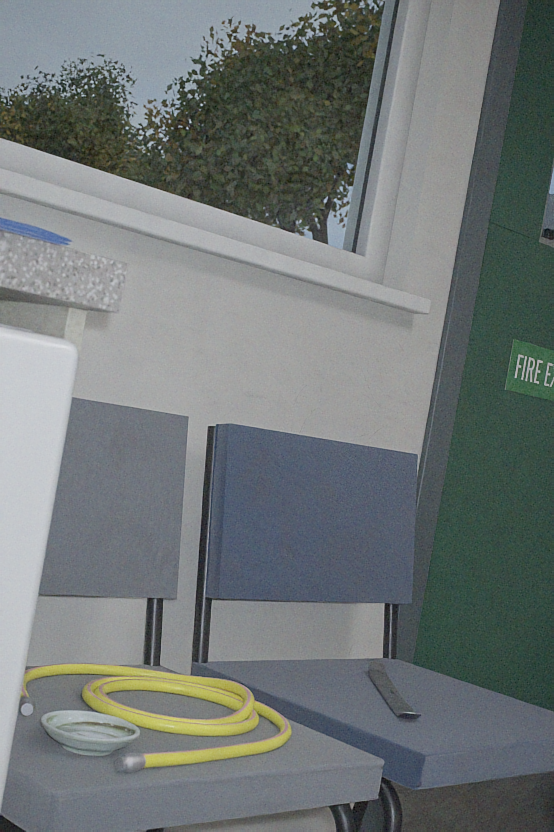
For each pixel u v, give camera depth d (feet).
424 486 7.023
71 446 4.993
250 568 5.707
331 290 6.383
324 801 4.271
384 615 6.592
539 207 8.059
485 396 7.908
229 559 5.619
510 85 7.117
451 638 7.972
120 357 5.518
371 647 6.947
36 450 2.942
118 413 5.174
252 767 4.073
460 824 8.284
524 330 8.110
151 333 5.621
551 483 8.541
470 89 6.949
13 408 2.885
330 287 6.278
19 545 2.942
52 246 2.904
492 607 8.241
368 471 6.322
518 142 7.823
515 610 8.429
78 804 3.542
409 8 6.773
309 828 6.773
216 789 3.905
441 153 6.845
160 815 3.760
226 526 5.615
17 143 5.232
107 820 3.626
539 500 8.466
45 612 5.408
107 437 5.123
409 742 4.786
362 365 6.613
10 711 2.981
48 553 4.896
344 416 6.565
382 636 7.001
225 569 5.600
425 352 6.958
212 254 5.773
